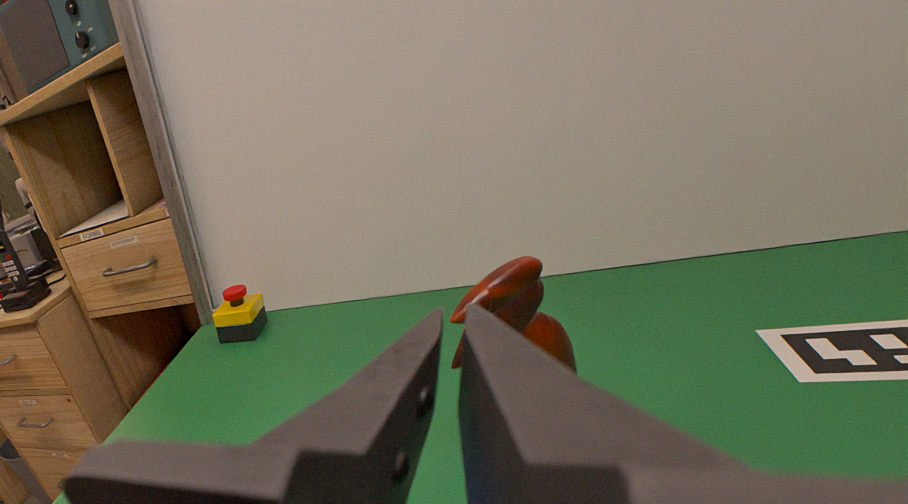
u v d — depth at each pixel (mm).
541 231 560
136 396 1348
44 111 949
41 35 785
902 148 407
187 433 584
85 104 1080
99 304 1106
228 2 548
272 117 606
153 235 914
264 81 584
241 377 651
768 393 352
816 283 423
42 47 798
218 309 743
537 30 456
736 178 462
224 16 558
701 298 459
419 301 649
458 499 371
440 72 507
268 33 550
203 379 685
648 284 505
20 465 1705
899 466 283
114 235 955
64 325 1103
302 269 725
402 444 72
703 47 419
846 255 438
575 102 476
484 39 476
